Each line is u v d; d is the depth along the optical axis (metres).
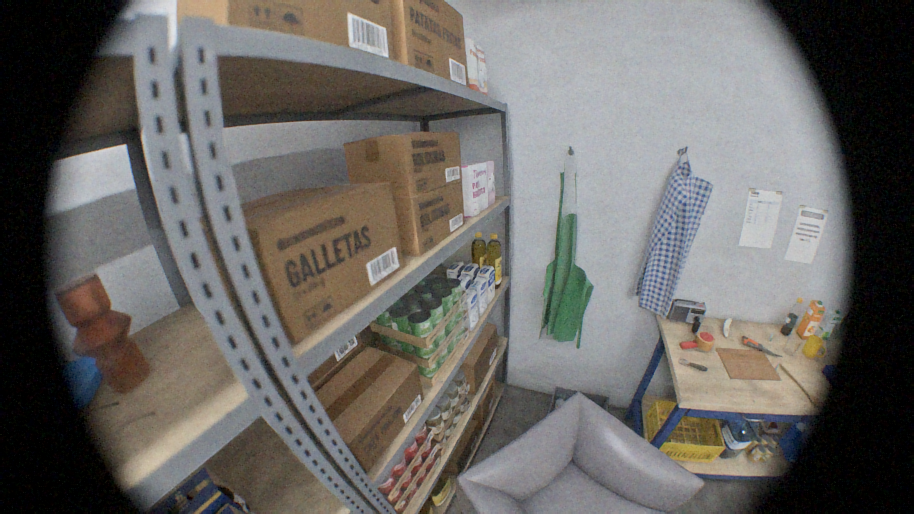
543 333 1.673
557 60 1.064
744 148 0.785
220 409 0.256
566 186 1.288
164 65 0.155
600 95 1.043
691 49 0.751
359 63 0.401
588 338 1.533
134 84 0.207
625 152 1.089
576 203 1.296
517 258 1.568
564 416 0.985
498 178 1.441
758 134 0.725
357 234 0.497
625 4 0.804
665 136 0.969
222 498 0.322
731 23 0.600
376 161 0.654
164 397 0.253
